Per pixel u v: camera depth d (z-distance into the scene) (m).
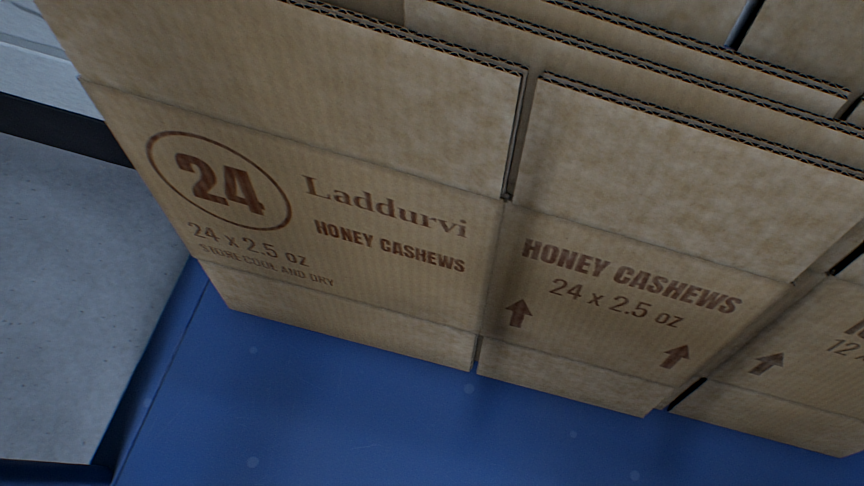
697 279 0.397
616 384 0.575
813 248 0.346
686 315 0.439
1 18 0.454
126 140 0.390
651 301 0.432
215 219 0.455
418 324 0.547
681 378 0.534
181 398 0.575
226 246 0.489
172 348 0.588
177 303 0.602
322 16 0.275
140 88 0.343
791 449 0.660
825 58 0.270
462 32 0.278
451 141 0.329
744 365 0.513
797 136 0.290
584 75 0.285
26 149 0.656
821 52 0.268
